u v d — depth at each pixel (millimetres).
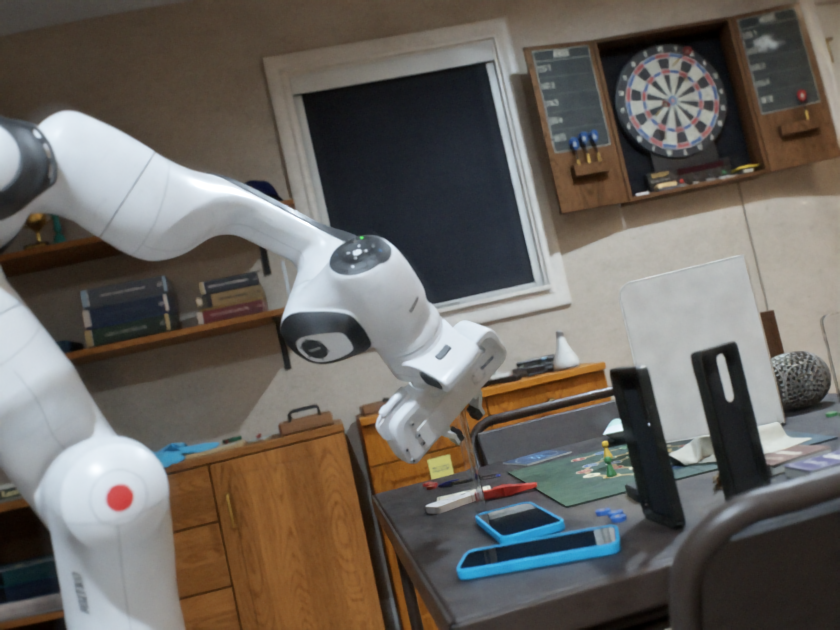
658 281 1345
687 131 3304
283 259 3084
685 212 3314
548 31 3309
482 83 3283
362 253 906
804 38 3294
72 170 824
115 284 2756
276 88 3126
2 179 736
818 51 3444
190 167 3071
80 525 708
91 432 843
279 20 3168
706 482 1007
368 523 3035
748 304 1300
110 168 838
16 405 757
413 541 1048
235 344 3032
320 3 3195
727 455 871
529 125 3243
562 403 1750
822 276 3367
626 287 1362
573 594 714
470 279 3202
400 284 908
